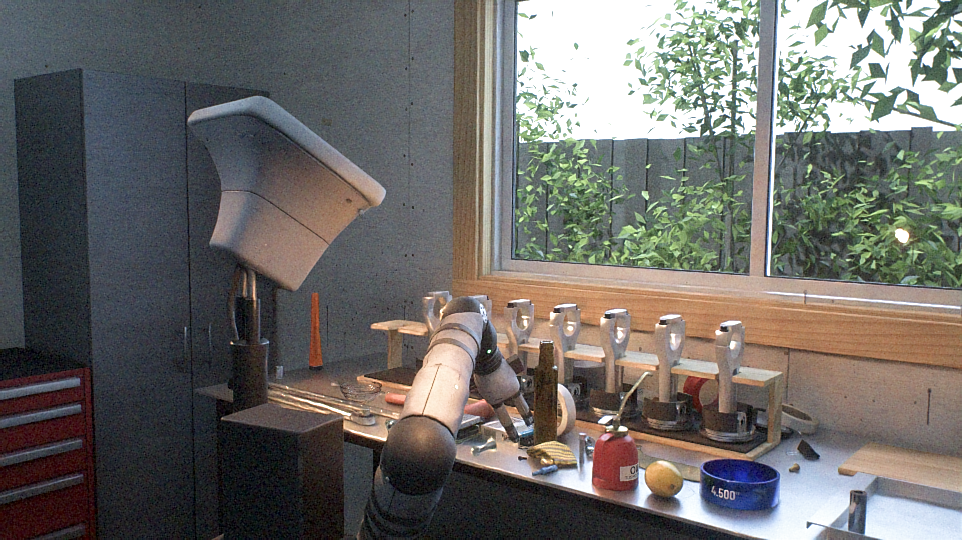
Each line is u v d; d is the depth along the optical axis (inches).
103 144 99.42
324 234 49.33
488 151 97.22
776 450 68.26
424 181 102.59
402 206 105.15
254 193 47.24
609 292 87.25
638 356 75.81
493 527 99.56
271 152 45.60
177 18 125.38
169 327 107.81
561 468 63.27
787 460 65.69
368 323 110.37
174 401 109.08
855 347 72.24
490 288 96.44
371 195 47.72
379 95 106.31
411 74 102.72
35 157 105.41
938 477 60.60
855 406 73.28
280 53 117.64
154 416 106.97
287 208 47.82
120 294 102.31
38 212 105.92
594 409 74.90
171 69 125.16
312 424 42.98
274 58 118.52
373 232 108.65
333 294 114.22
